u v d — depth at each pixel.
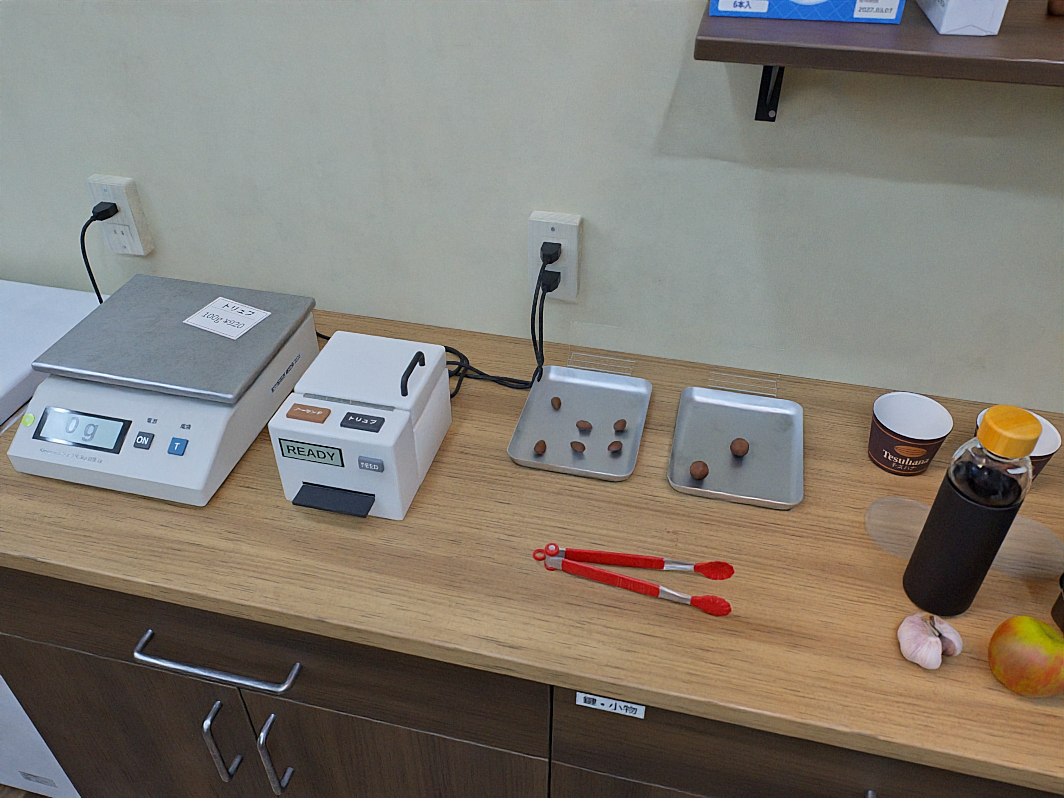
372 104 1.137
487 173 1.157
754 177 1.073
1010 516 0.805
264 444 1.115
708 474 1.068
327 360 1.043
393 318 1.348
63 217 1.384
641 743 0.912
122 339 1.108
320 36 1.097
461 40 1.057
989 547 0.829
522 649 0.871
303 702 1.038
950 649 0.845
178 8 1.120
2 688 1.340
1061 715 0.814
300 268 1.332
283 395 1.157
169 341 1.105
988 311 1.107
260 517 1.014
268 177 1.245
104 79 1.211
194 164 1.262
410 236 1.248
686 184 1.100
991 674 0.848
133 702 1.145
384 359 1.045
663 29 0.993
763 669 0.853
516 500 1.036
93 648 1.079
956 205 1.035
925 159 1.011
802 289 1.150
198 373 1.051
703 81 1.018
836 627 0.892
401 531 0.997
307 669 0.985
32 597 1.037
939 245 1.070
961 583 0.861
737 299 1.183
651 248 1.167
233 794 1.251
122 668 1.093
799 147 1.038
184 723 1.147
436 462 1.089
